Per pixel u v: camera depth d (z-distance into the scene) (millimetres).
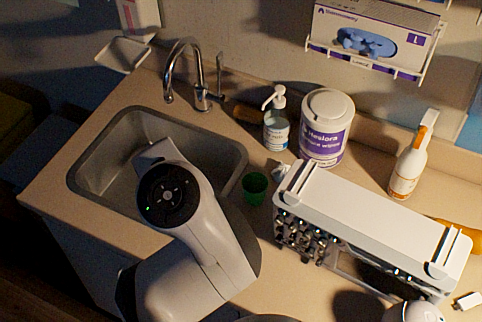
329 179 1039
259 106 1446
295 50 1258
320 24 1054
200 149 1447
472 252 1135
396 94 1212
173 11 1356
